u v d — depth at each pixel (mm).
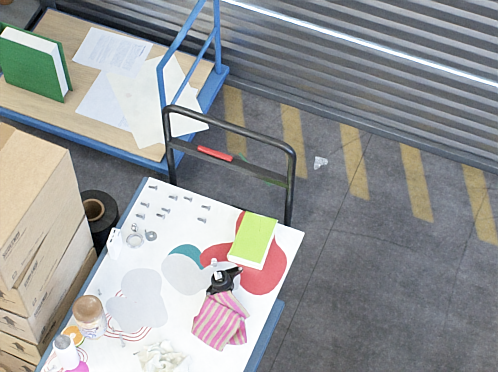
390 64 3966
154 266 3279
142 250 3311
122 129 4124
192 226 3361
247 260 3249
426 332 3844
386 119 4281
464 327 3856
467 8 3573
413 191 4186
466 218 4117
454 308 3899
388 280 3963
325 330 3847
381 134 4316
